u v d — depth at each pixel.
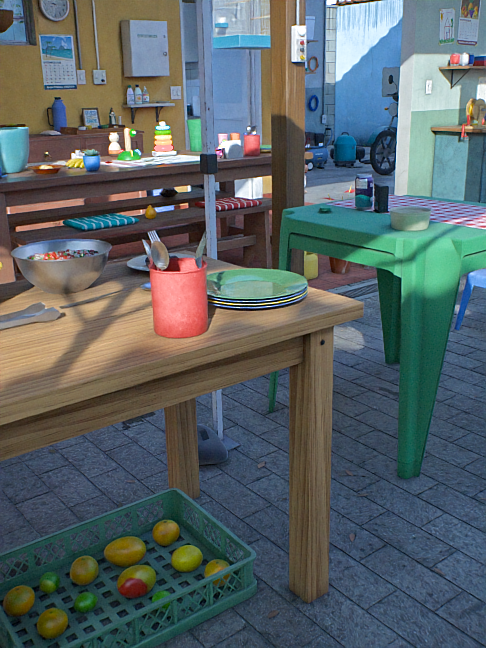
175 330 1.327
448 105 6.576
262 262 4.821
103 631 1.500
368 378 3.030
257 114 7.397
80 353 1.271
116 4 6.151
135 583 1.712
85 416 1.235
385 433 2.556
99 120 6.205
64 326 1.417
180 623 1.628
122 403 1.276
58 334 1.374
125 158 4.514
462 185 6.428
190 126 5.003
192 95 8.577
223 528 1.838
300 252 4.205
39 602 1.739
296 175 4.042
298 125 3.964
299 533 1.686
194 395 1.375
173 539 1.926
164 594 1.688
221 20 3.934
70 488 2.246
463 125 6.198
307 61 10.217
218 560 1.783
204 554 1.903
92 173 3.888
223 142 4.780
